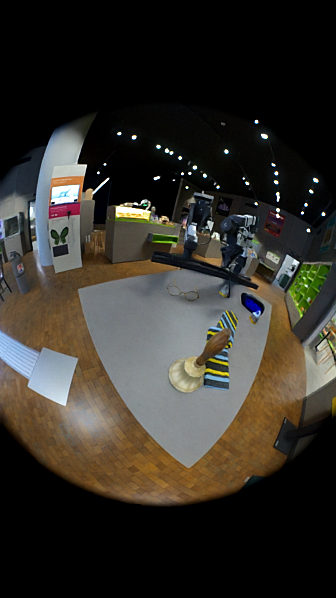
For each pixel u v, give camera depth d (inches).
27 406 10.12
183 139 56.15
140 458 12.35
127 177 226.72
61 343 33.09
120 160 121.75
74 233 62.12
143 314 14.02
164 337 12.00
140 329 12.19
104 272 80.28
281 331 67.00
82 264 85.39
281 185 63.18
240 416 23.55
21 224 64.76
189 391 7.79
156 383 8.15
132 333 11.56
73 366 28.71
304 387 26.16
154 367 9.24
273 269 203.44
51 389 19.59
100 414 20.46
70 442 9.67
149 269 98.07
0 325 21.48
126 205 144.69
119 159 116.98
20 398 10.18
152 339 11.52
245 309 20.17
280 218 143.06
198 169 137.99
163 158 117.53
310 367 37.19
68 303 49.18
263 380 34.91
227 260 20.55
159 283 20.72
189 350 11.26
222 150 59.16
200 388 8.24
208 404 7.09
